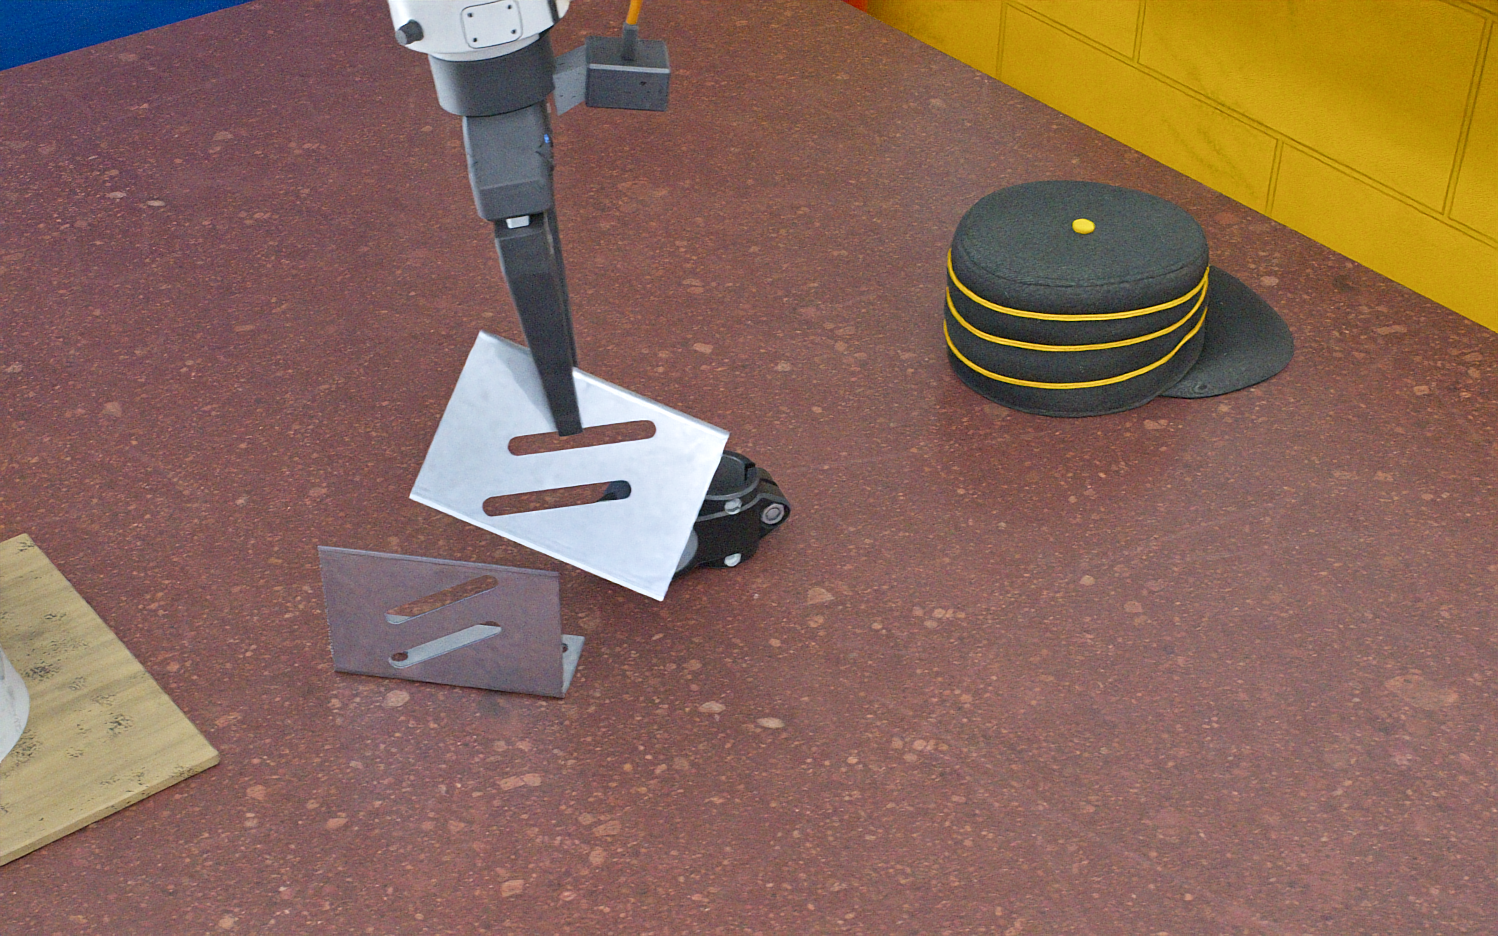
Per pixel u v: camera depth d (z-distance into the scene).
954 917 1.226
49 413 1.609
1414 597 1.462
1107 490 1.553
